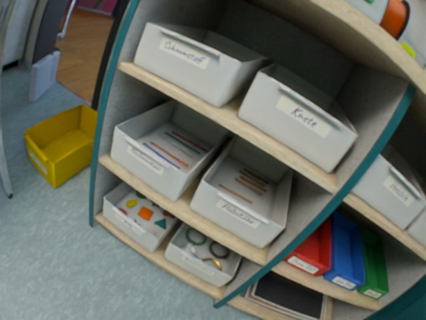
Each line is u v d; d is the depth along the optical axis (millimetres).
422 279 402
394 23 324
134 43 461
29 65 1306
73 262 619
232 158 871
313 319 707
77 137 1074
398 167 572
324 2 258
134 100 619
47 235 631
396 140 750
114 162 608
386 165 379
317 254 647
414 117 636
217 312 712
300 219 523
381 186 399
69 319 445
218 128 842
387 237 748
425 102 286
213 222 596
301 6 339
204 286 715
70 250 647
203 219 594
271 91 416
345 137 403
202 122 853
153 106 756
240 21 783
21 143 840
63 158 761
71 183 862
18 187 681
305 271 572
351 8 245
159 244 773
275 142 447
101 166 634
